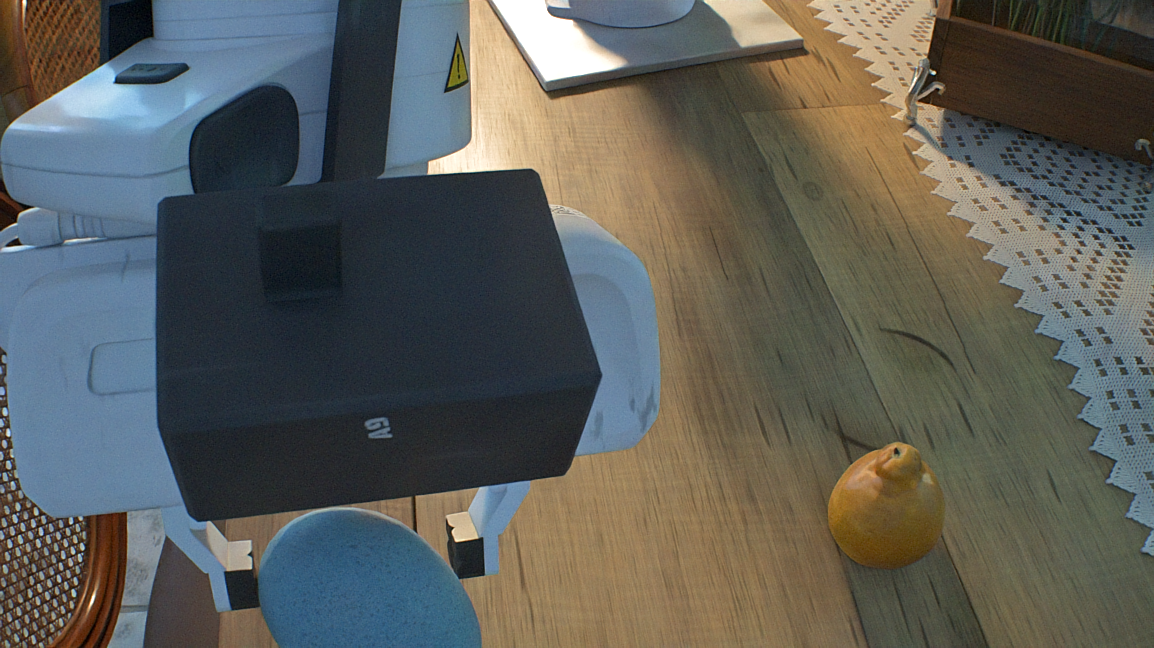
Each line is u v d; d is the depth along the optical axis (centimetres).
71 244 25.9
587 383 14.9
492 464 16.3
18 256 25.3
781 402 66.8
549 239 16.4
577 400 15.2
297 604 28.9
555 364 14.9
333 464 15.0
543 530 59.8
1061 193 83.1
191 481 14.4
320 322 14.6
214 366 13.8
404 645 29.2
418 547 31.0
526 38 99.7
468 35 26.1
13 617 68.7
